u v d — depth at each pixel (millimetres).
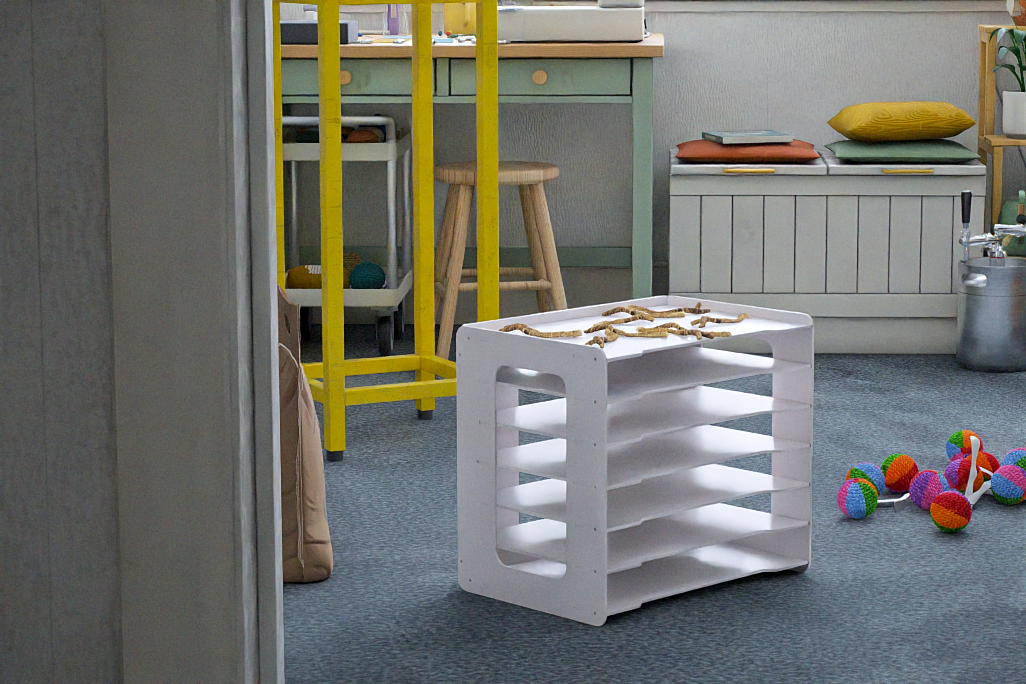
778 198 6092
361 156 5977
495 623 3784
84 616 1597
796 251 6109
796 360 4034
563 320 4056
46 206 1558
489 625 3774
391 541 4292
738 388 5695
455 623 3785
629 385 3837
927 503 4474
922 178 6059
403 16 6533
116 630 1597
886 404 5497
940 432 5191
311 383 5004
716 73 6510
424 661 3590
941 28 6460
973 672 3524
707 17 6489
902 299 6106
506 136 6565
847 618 3802
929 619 3795
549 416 3931
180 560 1570
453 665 3570
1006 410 5423
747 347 6160
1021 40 6090
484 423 3896
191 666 1582
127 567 1572
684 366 4000
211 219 1543
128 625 1578
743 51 6497
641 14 5884
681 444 4030
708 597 3925
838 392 5641
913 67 6479
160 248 1541
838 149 6129
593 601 3766
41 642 1601
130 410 1557
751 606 3872
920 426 5255
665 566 4029
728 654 3618
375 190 6606
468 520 3947
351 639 3702
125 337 1550
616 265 6493
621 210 6578
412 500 4598
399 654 3625
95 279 1563
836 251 6103
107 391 1574
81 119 1549
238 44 1559
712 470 4137
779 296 6122
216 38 1527
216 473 1567
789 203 6092
